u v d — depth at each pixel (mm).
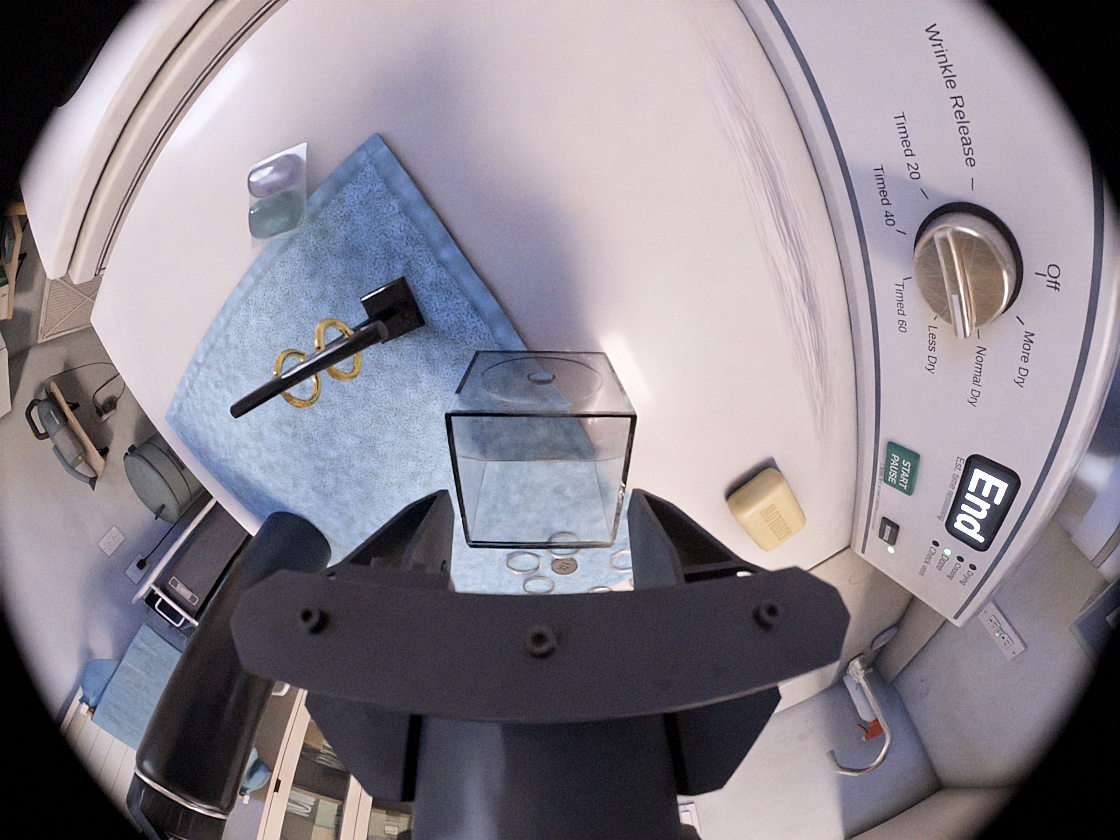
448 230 172
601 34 122
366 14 101
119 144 90
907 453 200
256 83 108
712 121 147
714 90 137
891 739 437
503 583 308
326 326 106
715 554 99
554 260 184
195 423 211
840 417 246
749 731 54
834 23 75
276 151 135
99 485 662
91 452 607
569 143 154
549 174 162
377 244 168
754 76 130
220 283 167
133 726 274
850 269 177
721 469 262
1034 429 91
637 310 200
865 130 108
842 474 278
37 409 424
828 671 737
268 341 187
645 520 107
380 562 60
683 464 256
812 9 77
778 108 139
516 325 201
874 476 251
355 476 242
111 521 671
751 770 721
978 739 225
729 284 194
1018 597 211
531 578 301
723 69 130
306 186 149
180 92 101
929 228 101
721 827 598
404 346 198
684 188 166
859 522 300
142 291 155
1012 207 61
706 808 677
